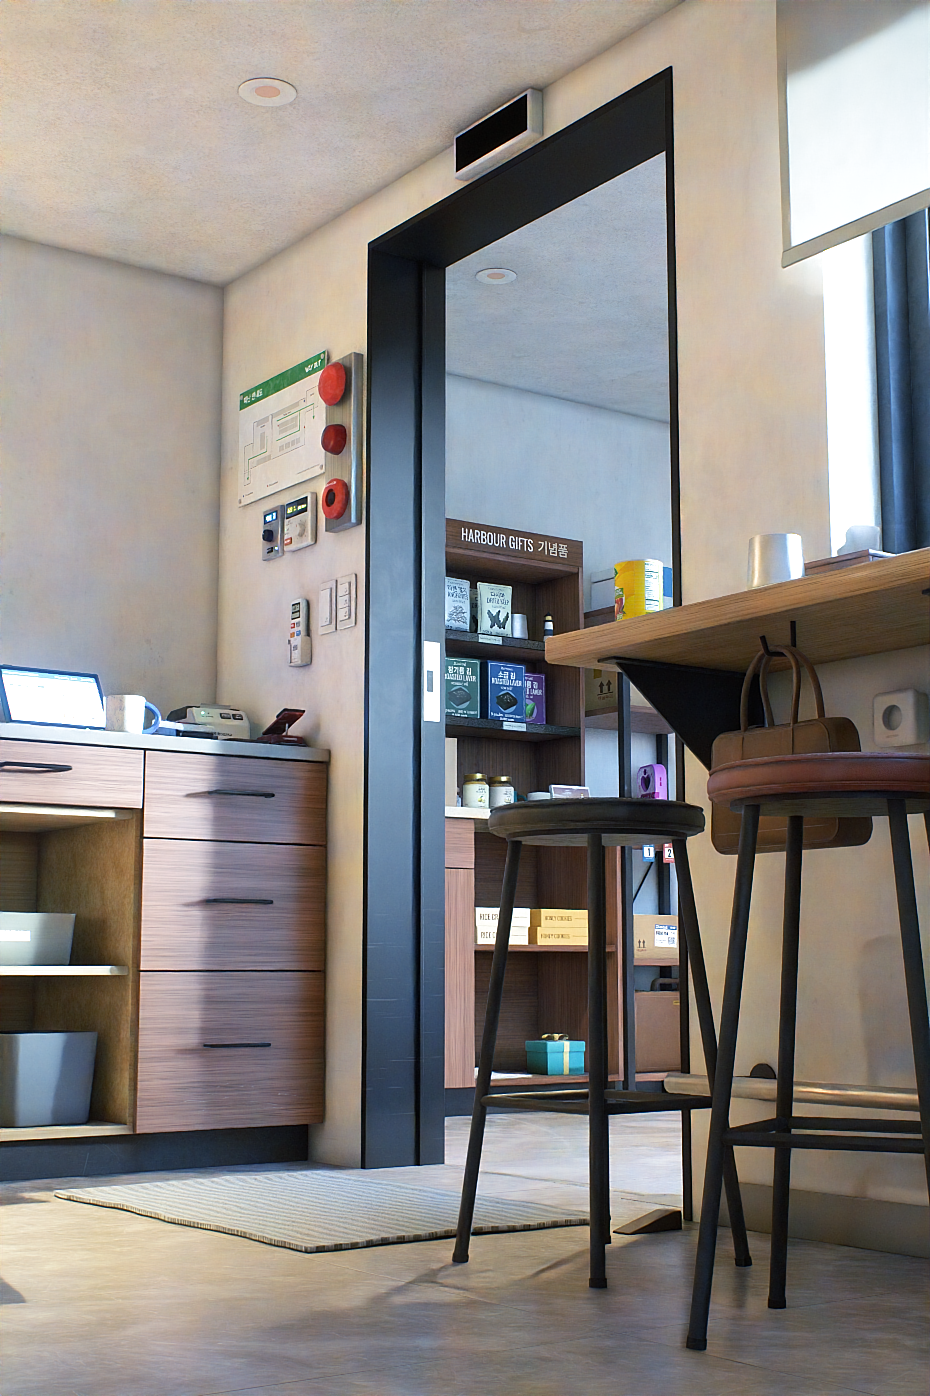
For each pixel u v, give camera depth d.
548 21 3.488
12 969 3.754
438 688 4.208
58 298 4.561
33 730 3.797
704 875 3.180
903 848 2.082
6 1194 3.514
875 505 3.075
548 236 5.041
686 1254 2.763
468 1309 2.314
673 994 5.992
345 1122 4.036
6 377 4.456
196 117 3.879
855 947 2.889
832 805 2.187
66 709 4.236
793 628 2.620
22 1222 3.121
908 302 3.135
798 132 3.052
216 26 3.506
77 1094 3.858
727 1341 2.113
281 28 3.513
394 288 4.269
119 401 4.626
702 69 3.359
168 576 4.650
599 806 2.611
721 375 3.250
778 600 2.554
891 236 3.133
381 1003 4.023
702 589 3.244
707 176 3.324
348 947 4.085
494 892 6.041
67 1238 2.933
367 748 4.082
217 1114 3.949
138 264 4.684
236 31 3.524
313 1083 4.095
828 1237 2.874
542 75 3.698
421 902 4.103
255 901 4.019
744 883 2.159
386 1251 2.795
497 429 6.292
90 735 3.870
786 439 3.105
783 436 3.112
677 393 3.340
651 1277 2.555
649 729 6.407
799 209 3.035
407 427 4.244
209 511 4.740
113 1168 3.871
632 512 6.610
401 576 4.186
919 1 2.857
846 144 2.962
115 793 3.898
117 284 4.661
